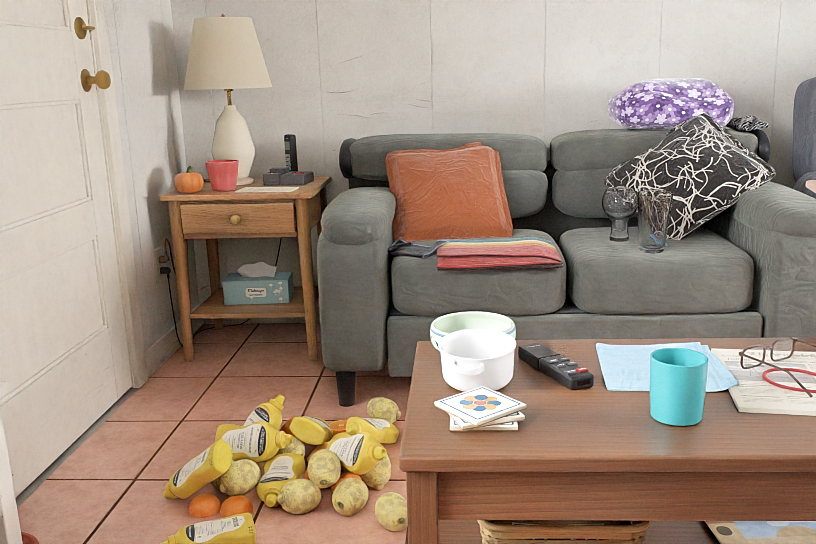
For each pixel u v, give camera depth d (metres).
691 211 2.415
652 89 2.637
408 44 2.915
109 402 2.383
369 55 2.933
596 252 2.294
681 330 2.237
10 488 1.204
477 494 1.159
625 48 2.876
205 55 2.662
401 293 2.273
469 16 2.880
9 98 1.879
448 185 2.558
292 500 1.764
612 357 1.462
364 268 2.230
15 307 1.912
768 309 2.215
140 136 2.636
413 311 2.274
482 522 1.308
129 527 1.765
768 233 2.201
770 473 1.125
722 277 2.191
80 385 2.205
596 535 1.291
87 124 2.268
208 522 1.678
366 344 2.283
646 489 1.142
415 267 2.246
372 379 2.575
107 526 1.771
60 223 2.108
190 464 1.846
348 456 1.847
